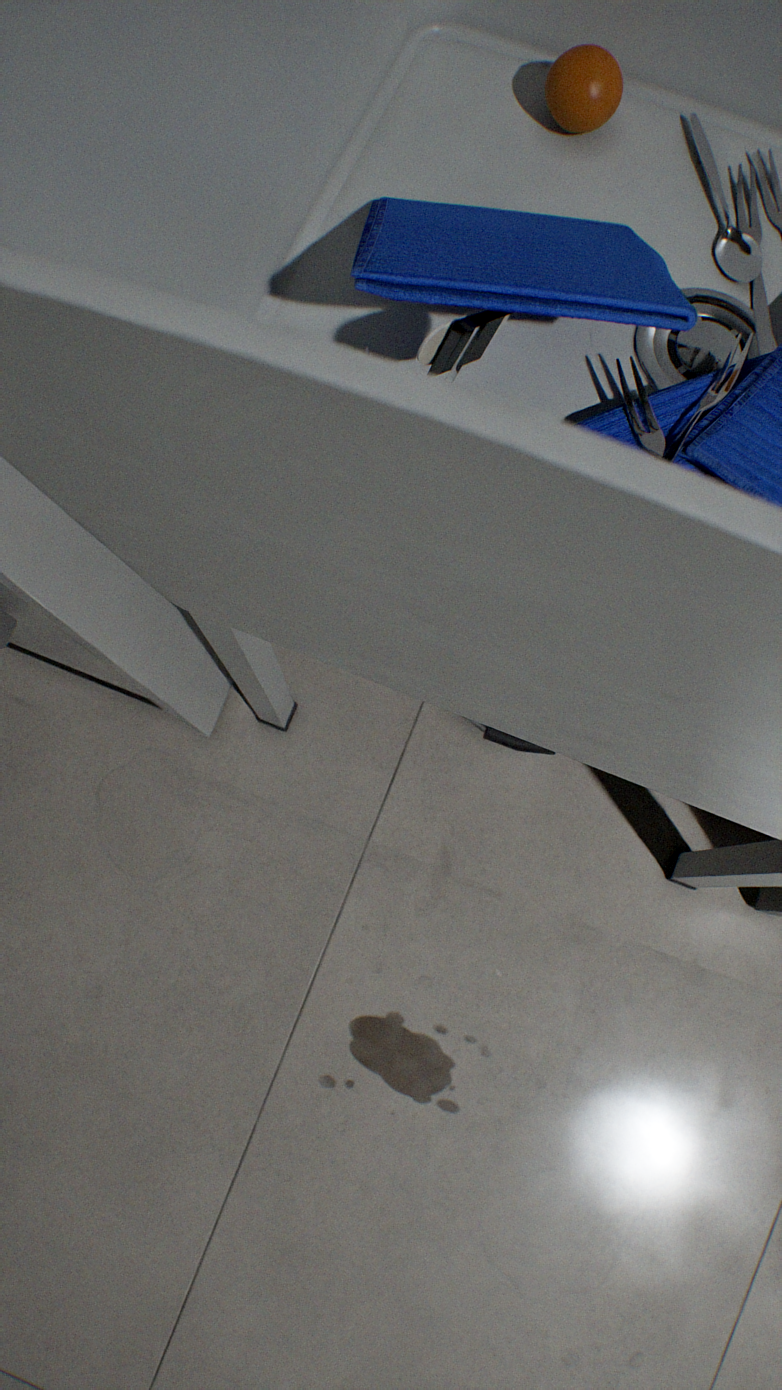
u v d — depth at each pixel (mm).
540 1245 910
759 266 492
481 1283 903
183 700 842
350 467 183
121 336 157
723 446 443
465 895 977
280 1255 906
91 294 149
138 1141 926
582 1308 898
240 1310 895
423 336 489
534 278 390
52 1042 944
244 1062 943
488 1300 899
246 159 401
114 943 964
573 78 472
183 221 373
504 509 174
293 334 147
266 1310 895
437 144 514
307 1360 886
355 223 502
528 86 523
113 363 172
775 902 915
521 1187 922
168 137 333
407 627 314
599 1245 910
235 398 168
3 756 998
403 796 995
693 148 516
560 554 186
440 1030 951
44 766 997
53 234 294
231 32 341
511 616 248
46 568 484
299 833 987
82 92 275
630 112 521
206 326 148
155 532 317
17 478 418
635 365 461
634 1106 938
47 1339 885
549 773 1000
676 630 203
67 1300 893
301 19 390
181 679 811
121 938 965
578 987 960
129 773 996
